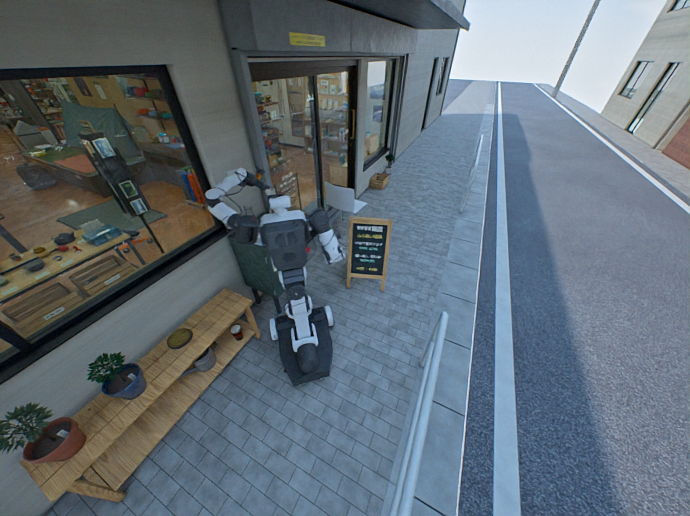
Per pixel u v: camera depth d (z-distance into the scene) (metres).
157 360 1.668
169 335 1.815
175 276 1.766
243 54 1.655
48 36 0.983
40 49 0.975
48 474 1.216
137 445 1.594
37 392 1.262
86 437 1.333
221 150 1.813
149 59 1.289
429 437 1.765
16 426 1.116
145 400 1.478
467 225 3.964
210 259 2.000
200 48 1.493
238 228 1.361
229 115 1.791
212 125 1.697
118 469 1.502
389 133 5.414
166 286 1.726
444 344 2.332
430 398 1.222
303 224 1.422
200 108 1.593
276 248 1.322
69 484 1.200
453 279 3.008
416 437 1.099
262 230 1.368
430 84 8.078
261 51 1.790
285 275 1.505
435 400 1.954
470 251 3.441
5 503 1.272
